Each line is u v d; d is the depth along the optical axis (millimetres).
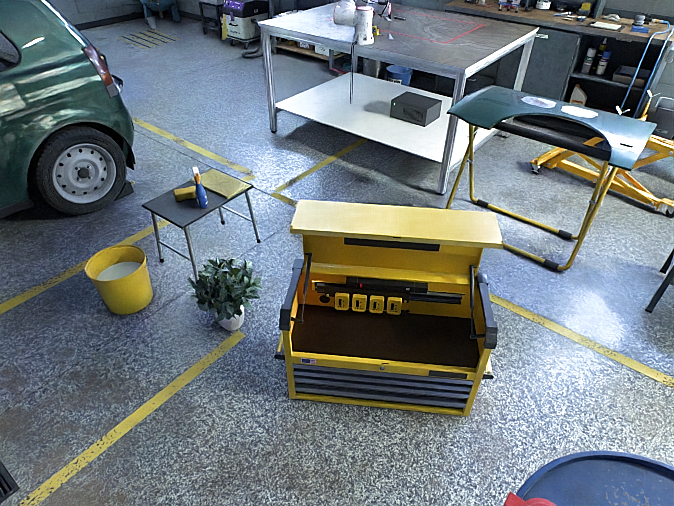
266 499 1714
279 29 3498
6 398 2032
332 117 3866
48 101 2639
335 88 4398
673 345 2305
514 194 3395
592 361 2223
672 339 2335
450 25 3586
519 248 2898
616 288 2623
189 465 1810
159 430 1923
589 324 2408
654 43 3444
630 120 2419
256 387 2090
